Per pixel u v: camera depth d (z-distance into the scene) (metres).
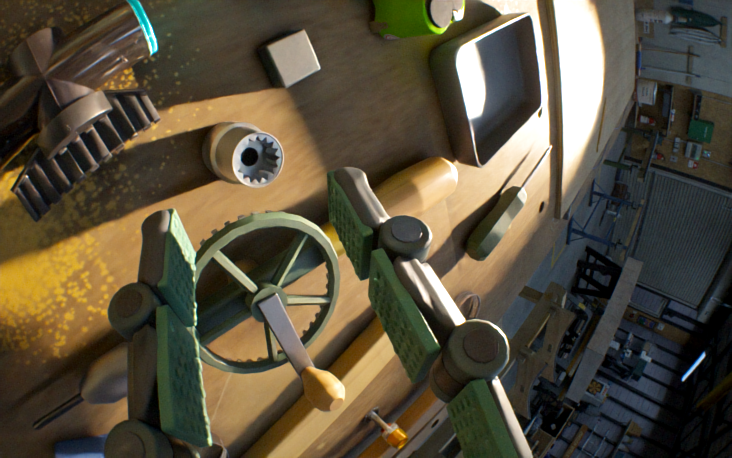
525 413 2.103
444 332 0.083
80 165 0.100
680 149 4.443
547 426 6.441
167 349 0.068
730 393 3.435
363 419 0.340
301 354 0.190
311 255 0.194
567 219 0.586
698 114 3.670
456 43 0.222
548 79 0.386
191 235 0.165
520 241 0.468
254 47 0.153
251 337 0.211
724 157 3.748
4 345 0.097
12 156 0.078
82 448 0.128
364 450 0.336
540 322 1.786
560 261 3.749
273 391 0.239
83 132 0.098
